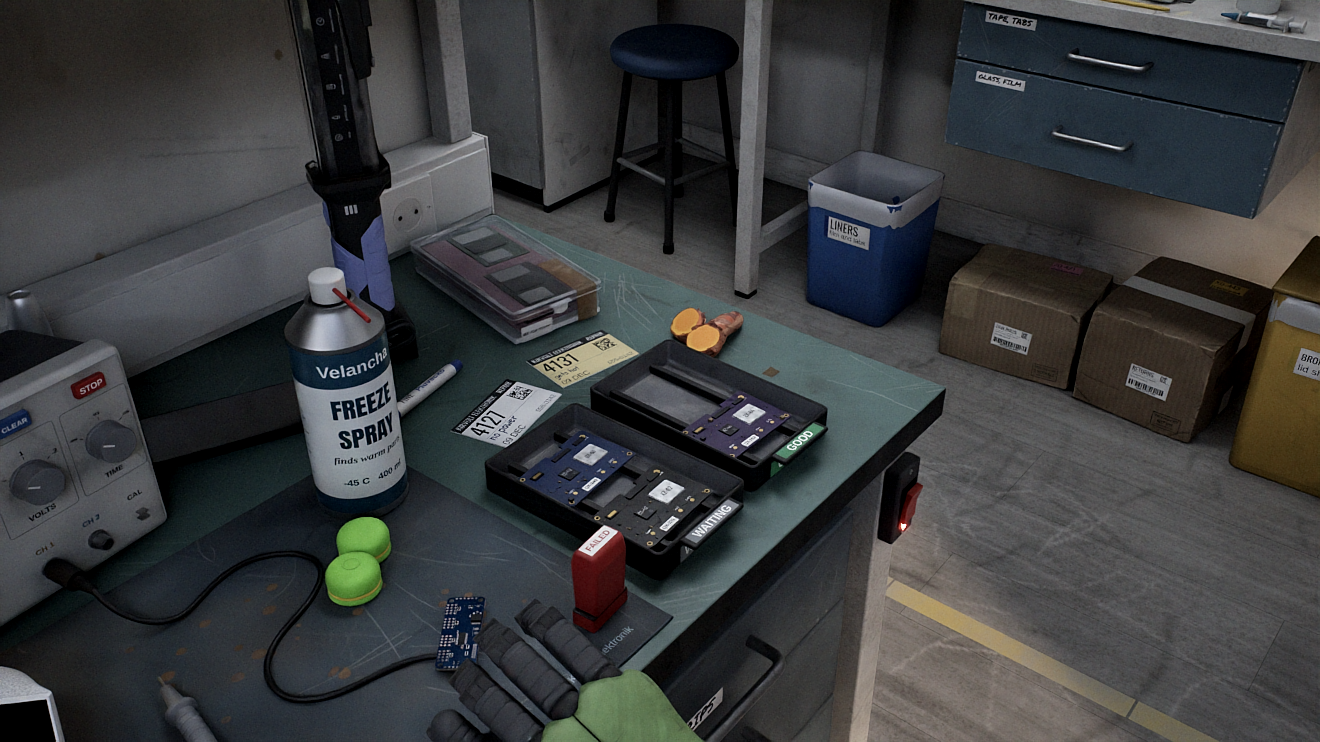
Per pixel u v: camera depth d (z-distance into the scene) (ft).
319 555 2.748
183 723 2.295
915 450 7.230
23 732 2.067
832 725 4.026
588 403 3.281
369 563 2.614
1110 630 5.989
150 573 2.702
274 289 3.642
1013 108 6.875
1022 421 7.494
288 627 2.547
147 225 3.444
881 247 8.079
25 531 2.516
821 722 3.756
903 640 5.911
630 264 9.258
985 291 7.744
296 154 3.753
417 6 3.880
